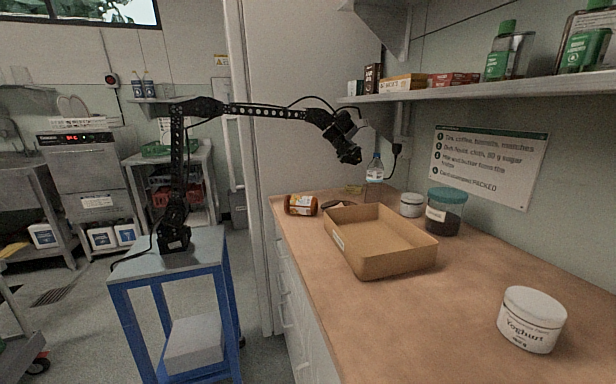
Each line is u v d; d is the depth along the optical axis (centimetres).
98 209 200.6
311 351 65.8
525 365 35.7
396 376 34.6
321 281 53.8
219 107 80.6
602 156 47.9
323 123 87.9
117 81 216.5
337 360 37.1
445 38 78.4
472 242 67.5
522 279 53.0
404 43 95.4
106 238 216.4
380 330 41.8
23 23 192.2
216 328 110.4
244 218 267.2
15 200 176.5
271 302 130.6
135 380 120.6
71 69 209.0
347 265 59.0
